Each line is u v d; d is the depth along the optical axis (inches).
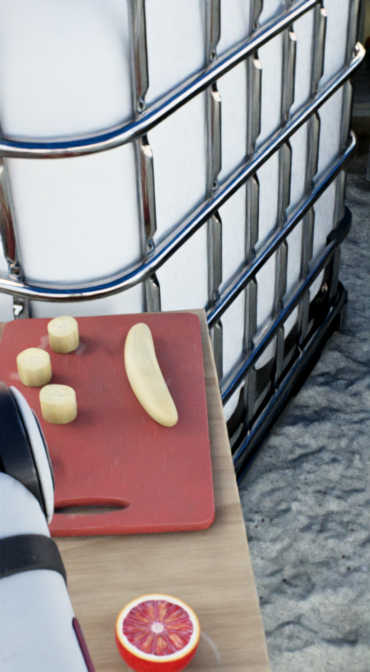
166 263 54.59
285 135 64.41
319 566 69.77
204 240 59.03
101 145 43.68
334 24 72.36
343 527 72.98
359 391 87.17
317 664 62.71
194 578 33.52
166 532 35.41
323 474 78.01
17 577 13.53
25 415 15.22
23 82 43.03
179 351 44.44
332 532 72.57
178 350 44.51
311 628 65.15
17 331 46.25
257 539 72.18
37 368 41.85
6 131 44.71
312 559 70.36
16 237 47.72
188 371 43.09
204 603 32.58
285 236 69.75
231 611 32.26
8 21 42.24
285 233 69.75
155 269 50.31
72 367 43.61
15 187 46.46
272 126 65.28
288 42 62.70
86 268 49.05
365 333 95.06
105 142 43.74
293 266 78.21
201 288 60.56
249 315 69.20
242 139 60.73
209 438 39.85
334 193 84.36
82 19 42.68
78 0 42.61
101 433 39.61
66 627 13.38
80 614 32.33
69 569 34.03
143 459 38.17
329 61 73.49
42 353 42.56
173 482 37.00
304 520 73.71
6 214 46.65
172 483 36.95
